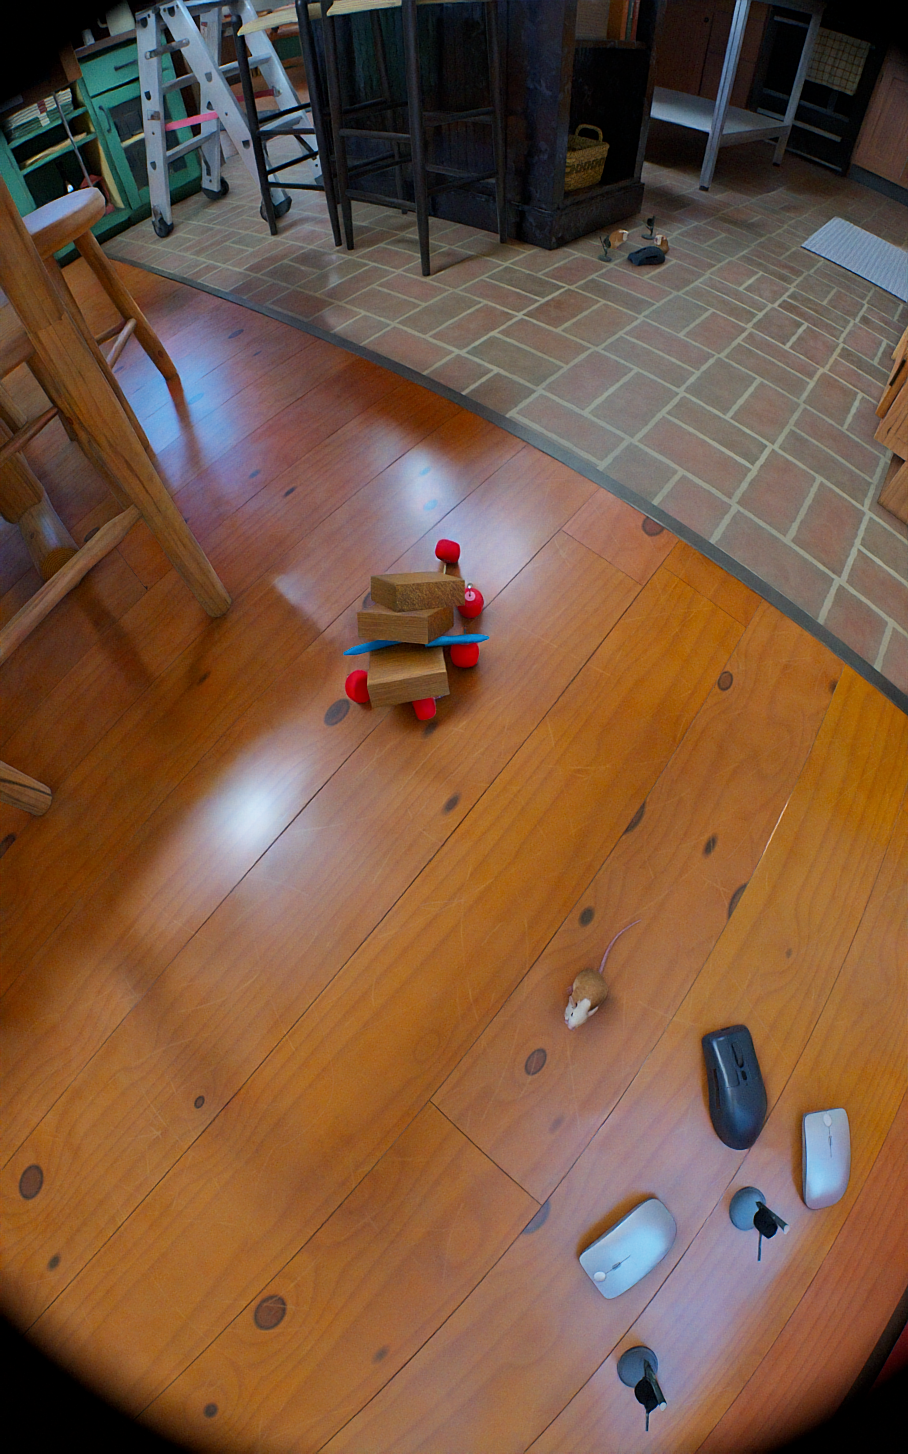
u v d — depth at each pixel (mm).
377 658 643
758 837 586
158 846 593
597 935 548
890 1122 432
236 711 671
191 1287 379
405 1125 468
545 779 625
